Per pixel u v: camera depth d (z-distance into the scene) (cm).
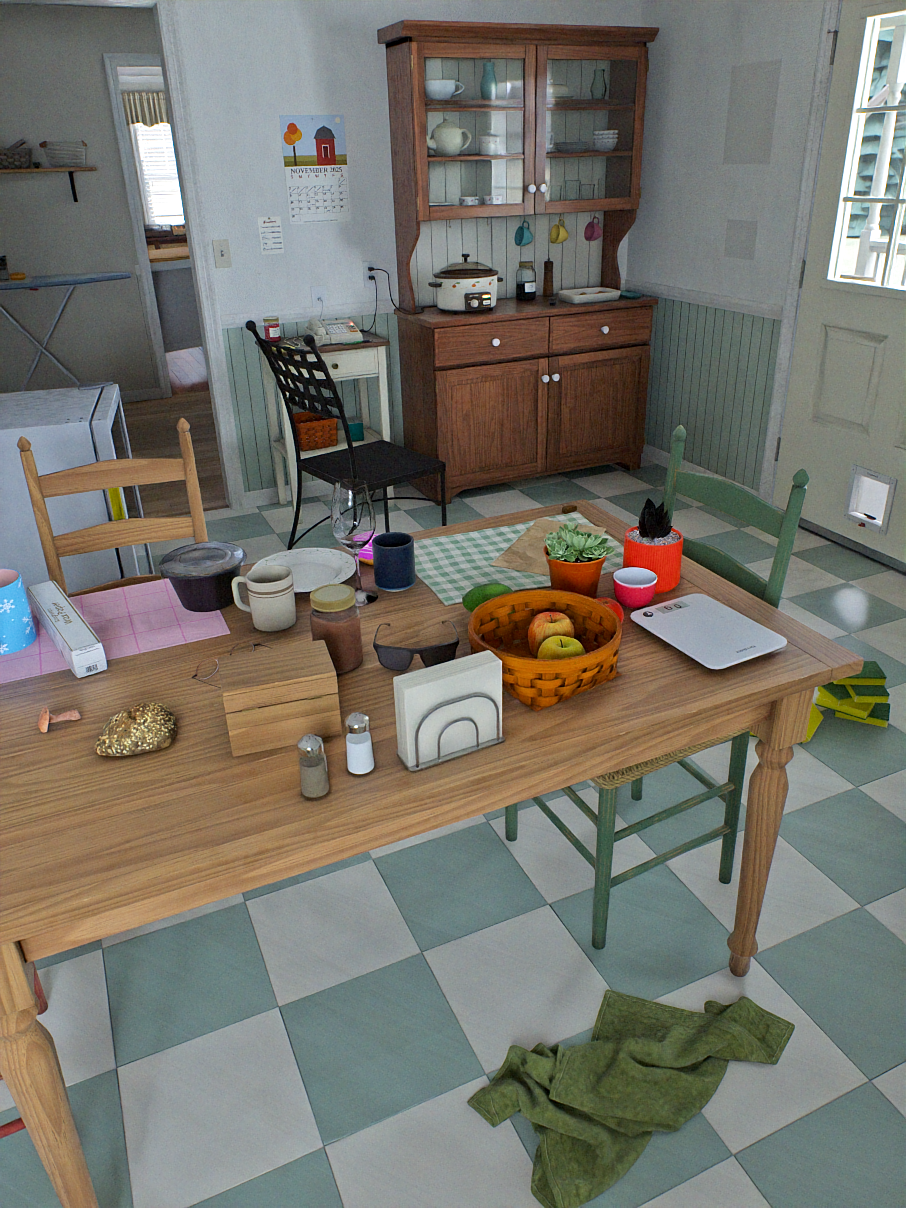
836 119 329.4
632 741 128.3
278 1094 158.6
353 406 432.1
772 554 363.3
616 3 407.8
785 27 341.7
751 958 182.6
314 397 309.0
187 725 131.5
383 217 402.4
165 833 110.3
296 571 178.6
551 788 134.6
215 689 140.3
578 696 135.7
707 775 236.2
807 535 380.1
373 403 435.8
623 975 179.6
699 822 219.8
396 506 425.1
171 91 349.0
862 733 251.2
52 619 152.0
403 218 393.5
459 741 122.8
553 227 419.3
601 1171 142.7
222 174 368.5
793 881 201.3
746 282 388.0
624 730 127.4
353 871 207.9
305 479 436.7
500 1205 140.8
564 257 444.3
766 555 362.6
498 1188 143.2
